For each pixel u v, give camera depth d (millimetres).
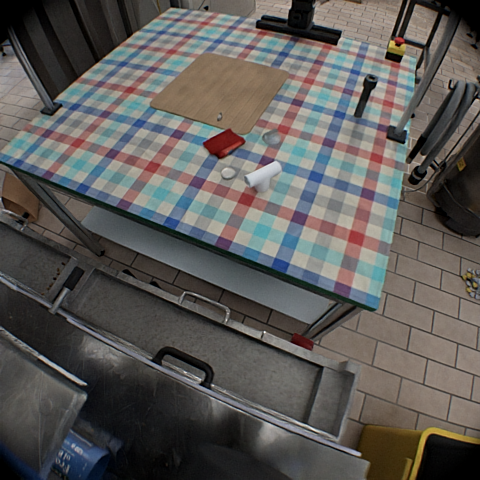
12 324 431
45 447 110
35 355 145
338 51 1066
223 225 685
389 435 858
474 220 1366
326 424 514
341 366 544
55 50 1253
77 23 1228
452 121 1115
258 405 482
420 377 1183
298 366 561
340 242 659
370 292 601
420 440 665
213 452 131
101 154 805
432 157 1311
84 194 739
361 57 1048
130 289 642
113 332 596
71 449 307
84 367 402
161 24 1206
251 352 575
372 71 999
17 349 137
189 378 504
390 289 1381
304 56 1043
